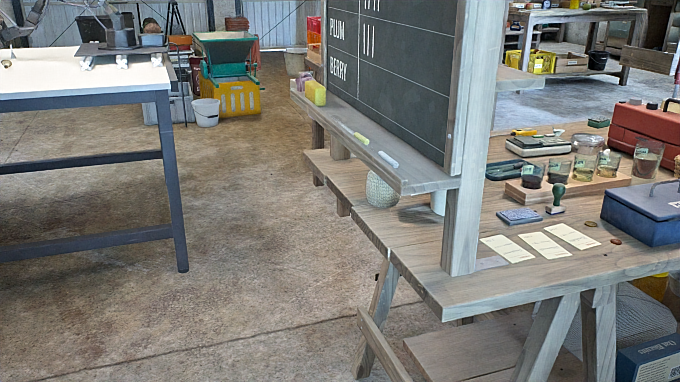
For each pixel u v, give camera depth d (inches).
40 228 106.69
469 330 61.42
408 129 37.32
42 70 87.42
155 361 71.48
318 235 104.55
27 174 133.49
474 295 33.44
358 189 48.89
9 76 82.80
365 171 53.09
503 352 57.99
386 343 60.89
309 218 111.43
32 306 82.68
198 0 296.49
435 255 37.97
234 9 303.79
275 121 178.68
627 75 231.62
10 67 89.71
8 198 120.02
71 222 109.20
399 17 36.51
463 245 34.56
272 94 214.81
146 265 93.95
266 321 79.52
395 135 39.52
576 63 227.57
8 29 93.74
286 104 199.94
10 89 74.51
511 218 42.50
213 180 130.44
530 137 59.19
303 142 158.13
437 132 33.51
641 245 39.46
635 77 250.32
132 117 182.36
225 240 102.49
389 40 38.45
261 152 149.69
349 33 45.77
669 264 37.89
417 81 35.19
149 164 140.45
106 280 89.49
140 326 78.29
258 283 88.88
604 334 42.43
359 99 45.47
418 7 33.84
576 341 59.73
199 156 146.38
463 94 30.42
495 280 35.02
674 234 39.26
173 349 73.70
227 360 71.72
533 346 41.35
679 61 146.74
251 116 184.28
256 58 257.91
